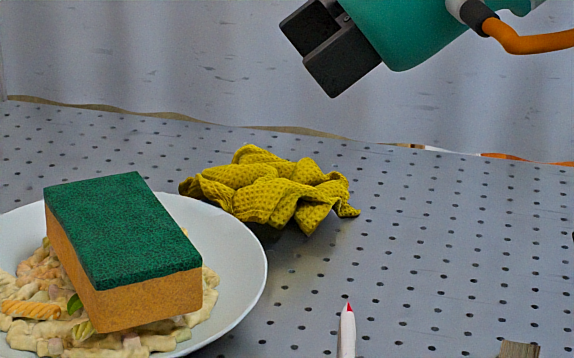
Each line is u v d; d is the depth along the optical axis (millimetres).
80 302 730
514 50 316
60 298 744
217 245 826
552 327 785
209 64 1083
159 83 1120
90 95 1148
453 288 831
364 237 901
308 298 814
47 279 768
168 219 742
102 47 1118
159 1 1075
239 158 981
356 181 1002
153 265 685
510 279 844
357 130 1074
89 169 1008
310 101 1089
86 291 701
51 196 771
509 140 1049
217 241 829
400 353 752
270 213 855
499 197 972
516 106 1029
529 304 812
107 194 774
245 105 1095
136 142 1065
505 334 776
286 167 975
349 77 377
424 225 922
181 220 854
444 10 355
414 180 1000
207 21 1061
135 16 1080
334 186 917
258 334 769
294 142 1073
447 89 1034
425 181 999
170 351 715
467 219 933
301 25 405
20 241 826
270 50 1065
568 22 968
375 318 791
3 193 960
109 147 1053
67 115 1123
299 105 1096
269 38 1058
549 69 994
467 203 960
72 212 748
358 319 789
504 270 863
